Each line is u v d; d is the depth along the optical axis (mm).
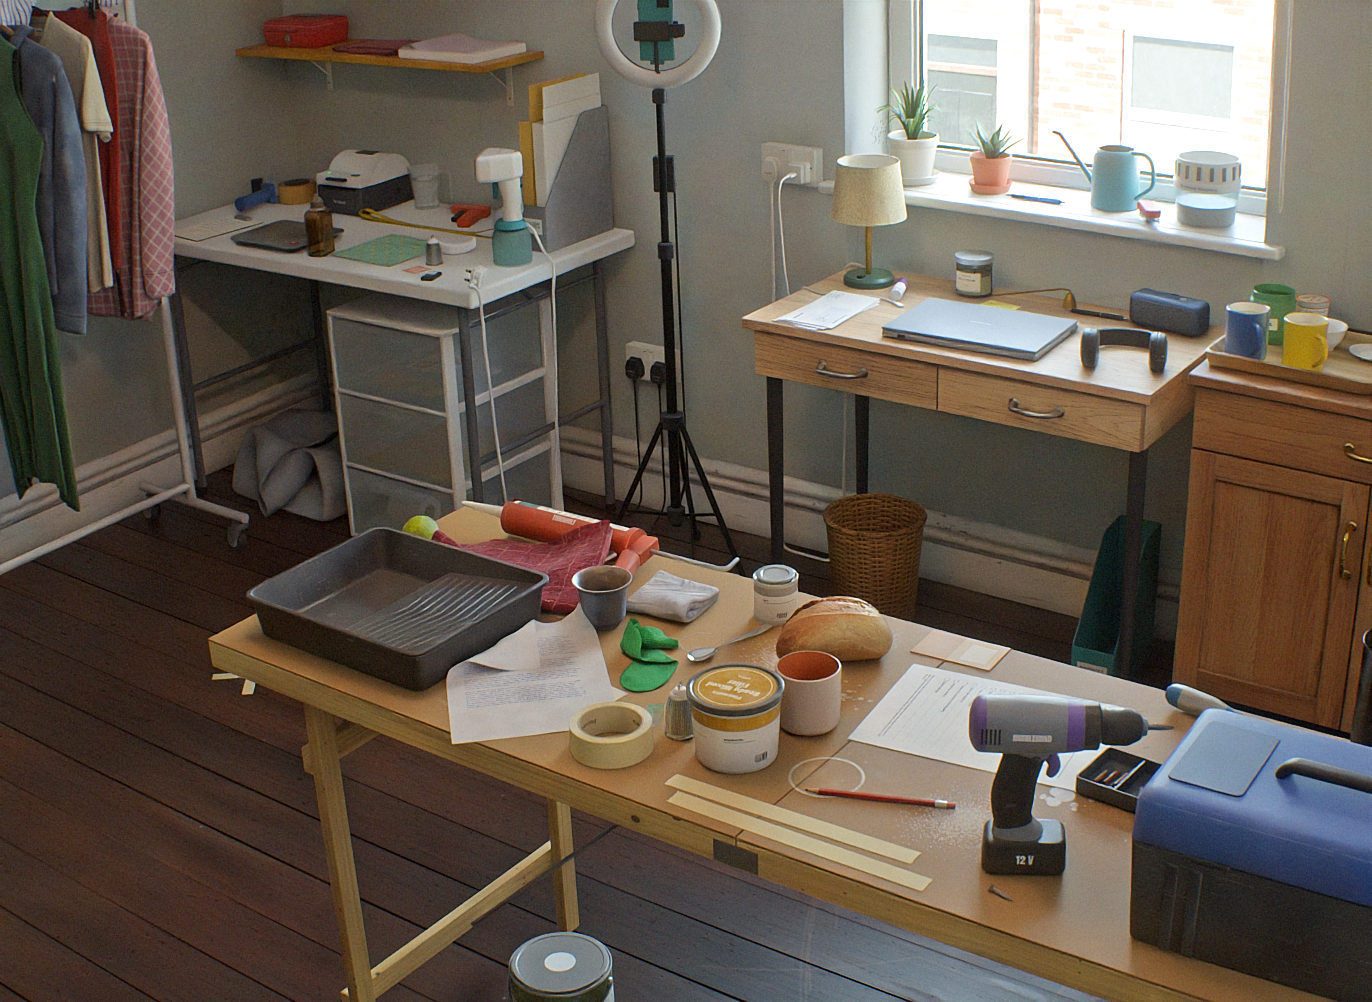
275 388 5233
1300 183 3456
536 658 2432
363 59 4509
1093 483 3971
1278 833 1678
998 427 4067
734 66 4146
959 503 4199
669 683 2361
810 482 4432
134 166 4103
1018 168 4035
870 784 2120
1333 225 3445
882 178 3817
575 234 4348
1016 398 3468
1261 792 1736
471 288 4042
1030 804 1918
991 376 3484
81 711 3845
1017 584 4154
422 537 2651
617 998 2921
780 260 4261
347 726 2563
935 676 2349
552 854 3029
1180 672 3500
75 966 3012
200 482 4928
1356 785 1710
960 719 2246
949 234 3971
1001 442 4076
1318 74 3356
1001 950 1858
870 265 3953
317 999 2931
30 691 3932
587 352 4716
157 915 3152
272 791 3534
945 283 3954
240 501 4894
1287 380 3215
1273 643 3365
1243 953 1745
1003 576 4169
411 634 2414
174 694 3905
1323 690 3325
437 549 2630
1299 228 3489
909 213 4012
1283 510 3262
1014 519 4125
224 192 4927
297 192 4835
